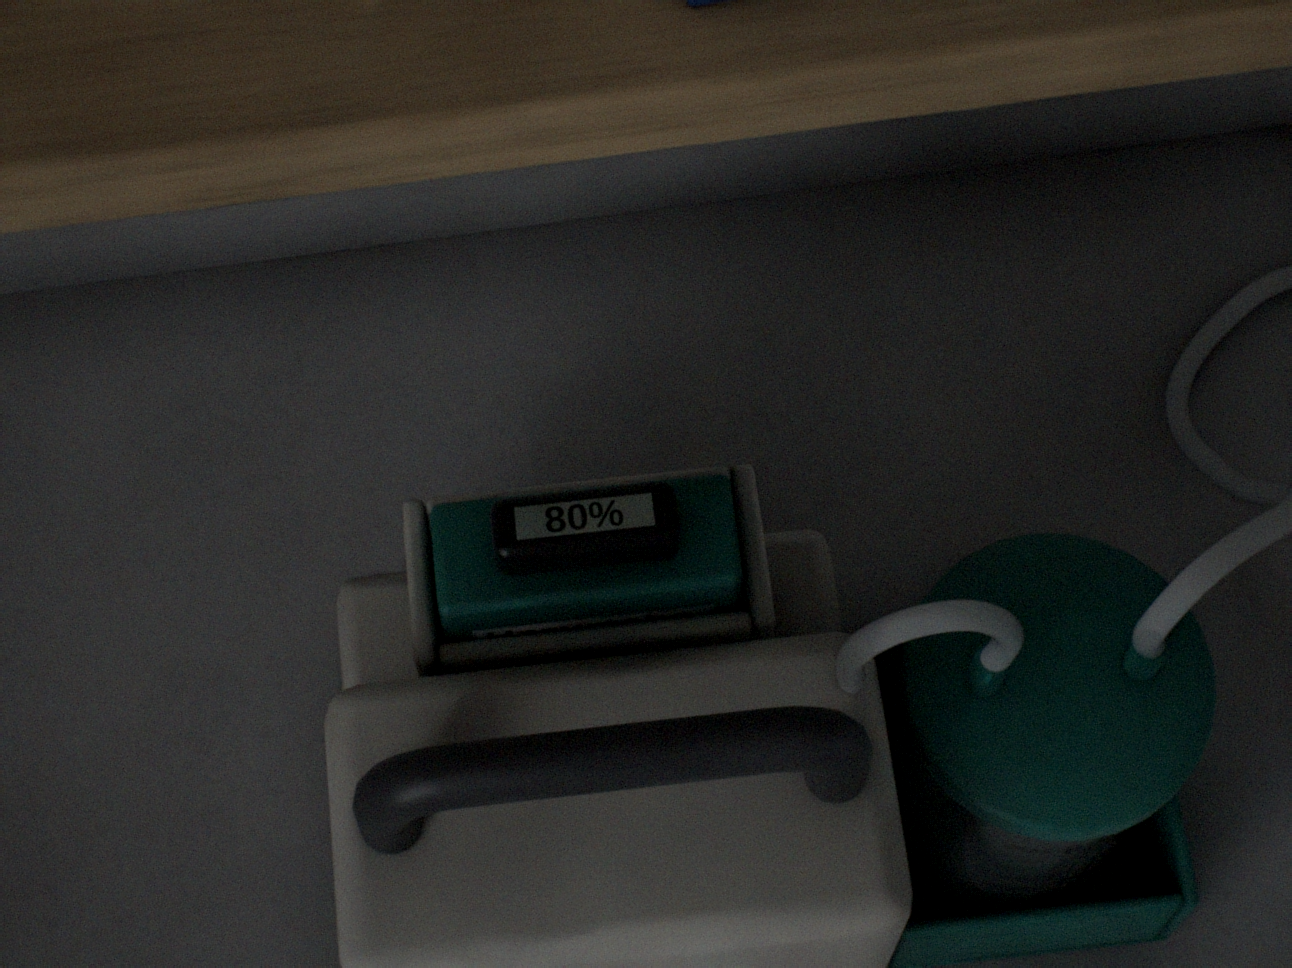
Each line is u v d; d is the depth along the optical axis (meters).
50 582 1.030
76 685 1.013
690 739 0.742
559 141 0.526
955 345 1.073
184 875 0.983
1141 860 0.974
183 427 1.056
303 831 0.990
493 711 0.802
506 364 1.069
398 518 1.041
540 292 1.082
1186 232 1.095
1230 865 0.988
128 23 0.520
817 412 1.061
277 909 0.979
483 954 0.774
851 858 0.784
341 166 0.522
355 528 1.039
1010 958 0.973
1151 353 1.072
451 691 0.805
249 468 1.050
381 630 0.896
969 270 1.087
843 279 1.085
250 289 1.082
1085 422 1.060
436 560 0.818
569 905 0.778
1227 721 1.010
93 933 0.975
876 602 1.028
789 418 1.060
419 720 0.800
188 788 0.997
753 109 0.526
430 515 0.826
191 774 0.999
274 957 0.971
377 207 1.057
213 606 1.026
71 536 1.037
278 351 1.070
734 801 0.791
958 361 1.070
